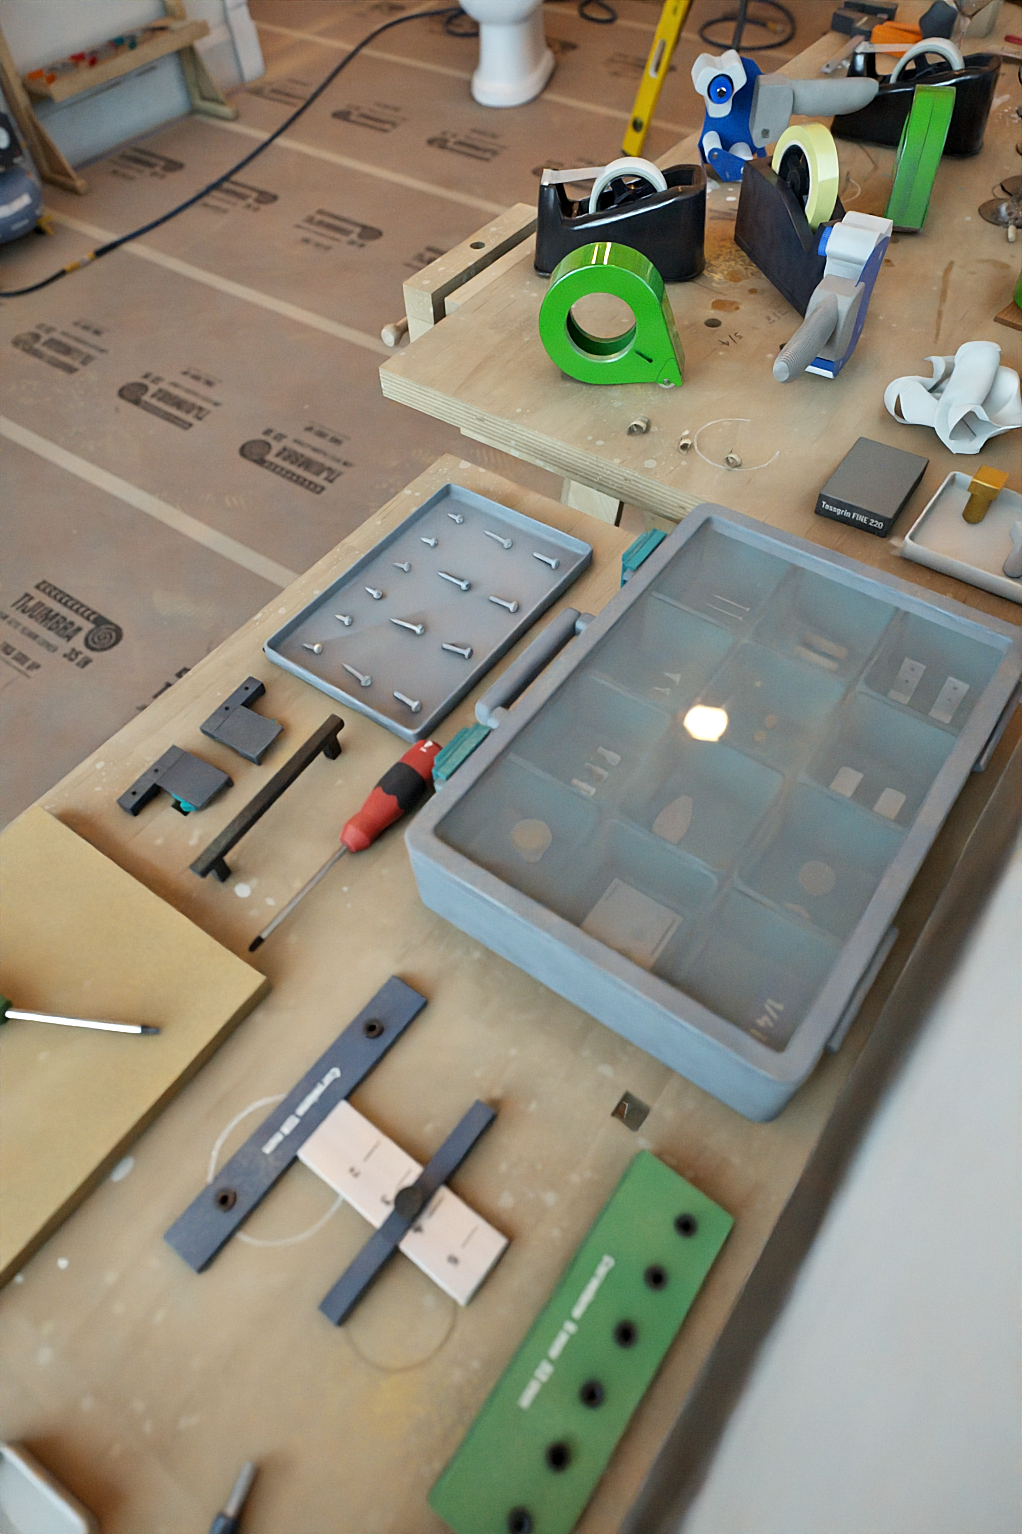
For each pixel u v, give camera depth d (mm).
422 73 3763
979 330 1055
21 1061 588
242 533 2189
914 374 1011
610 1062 594
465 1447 463
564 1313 496
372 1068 594
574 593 836
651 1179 533
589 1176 555
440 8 4193
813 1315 436
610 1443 471
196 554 2152
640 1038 580
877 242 919
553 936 553
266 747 734
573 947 549
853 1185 524
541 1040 603
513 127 3438
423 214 3071
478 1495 454
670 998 529
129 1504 473
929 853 673
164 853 694
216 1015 602
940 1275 285
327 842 695
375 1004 613
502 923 586
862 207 1230
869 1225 425
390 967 636
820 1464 298
